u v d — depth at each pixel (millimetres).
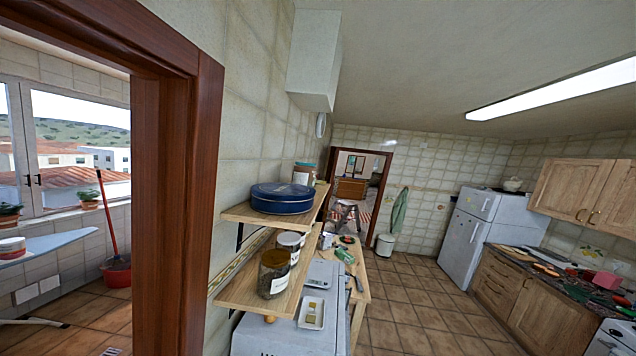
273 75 539
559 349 1215
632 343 927
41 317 1320
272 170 683
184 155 293
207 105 303
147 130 279
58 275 1464
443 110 1501
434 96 1221
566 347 1180
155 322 342
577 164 1500
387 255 2627
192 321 378
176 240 321
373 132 2618
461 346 1441
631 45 600
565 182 1556
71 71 1318
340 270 895
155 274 323
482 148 2509
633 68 632
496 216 1889
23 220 1277
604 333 1017
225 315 545
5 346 1128
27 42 1067
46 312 1359
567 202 1515
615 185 1271
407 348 1380
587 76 742
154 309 336
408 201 2729
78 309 1407
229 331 595
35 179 1302
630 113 1153
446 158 2576
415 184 2678
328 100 698
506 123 1685
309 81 629
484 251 1929
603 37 580
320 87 629
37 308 1381
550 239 1841
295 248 662
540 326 1336
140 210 318
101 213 1656
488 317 1758
